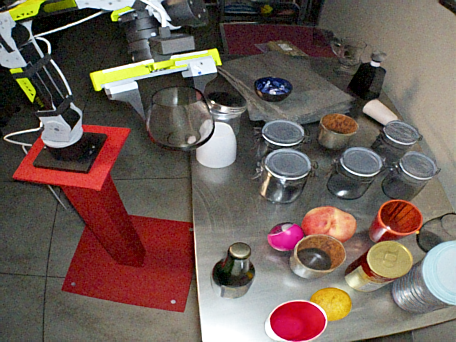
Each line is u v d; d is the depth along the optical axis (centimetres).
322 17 172.4
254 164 80.9
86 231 164.4
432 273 48.1
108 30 311.6
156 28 47.4
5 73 169.9
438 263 49.1
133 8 43.2
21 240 158.7
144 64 48.2
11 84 179.1
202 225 69.5
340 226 62.4
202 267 63.3
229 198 74.3
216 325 55.5
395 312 57.1
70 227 166.5
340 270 63.6
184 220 173.4
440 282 46.6
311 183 77.8
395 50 110.0
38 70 60.2
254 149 84.0
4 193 177.5
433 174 66.6
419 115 102.4
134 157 199.8
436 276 47.4
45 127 71.3
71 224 167.7
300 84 94.9
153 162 197.9
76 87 244.6
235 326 55.5
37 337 124.6
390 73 116.5
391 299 59.1
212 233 68.4
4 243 156.4
